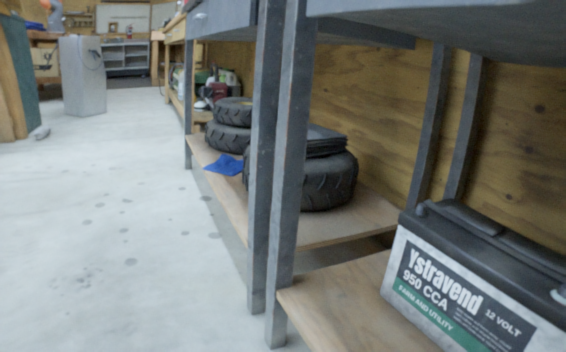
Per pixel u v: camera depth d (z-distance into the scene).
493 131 0.737
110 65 6.795
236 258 1.043
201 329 0.734
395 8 0.261
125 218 1.192
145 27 6.905
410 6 0.243
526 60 0.467
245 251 1.087
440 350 0.480
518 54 0.414
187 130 1.679
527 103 0.639
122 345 0.636
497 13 0.207
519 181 0.677
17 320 0.650
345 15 0.378
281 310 0.657
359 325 0.546
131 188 1.457
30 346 0.595
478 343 0.415
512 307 0.368
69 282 0.794
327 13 0.360
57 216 1.120
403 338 0.512
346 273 0.698
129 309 0.751
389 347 0.493
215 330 0.738
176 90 3.439
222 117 1.421
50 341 0.609
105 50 6.609
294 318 0.559
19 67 2.071
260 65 0.595
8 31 1.963
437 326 0.491
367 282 0.669
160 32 5.092
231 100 1.530
